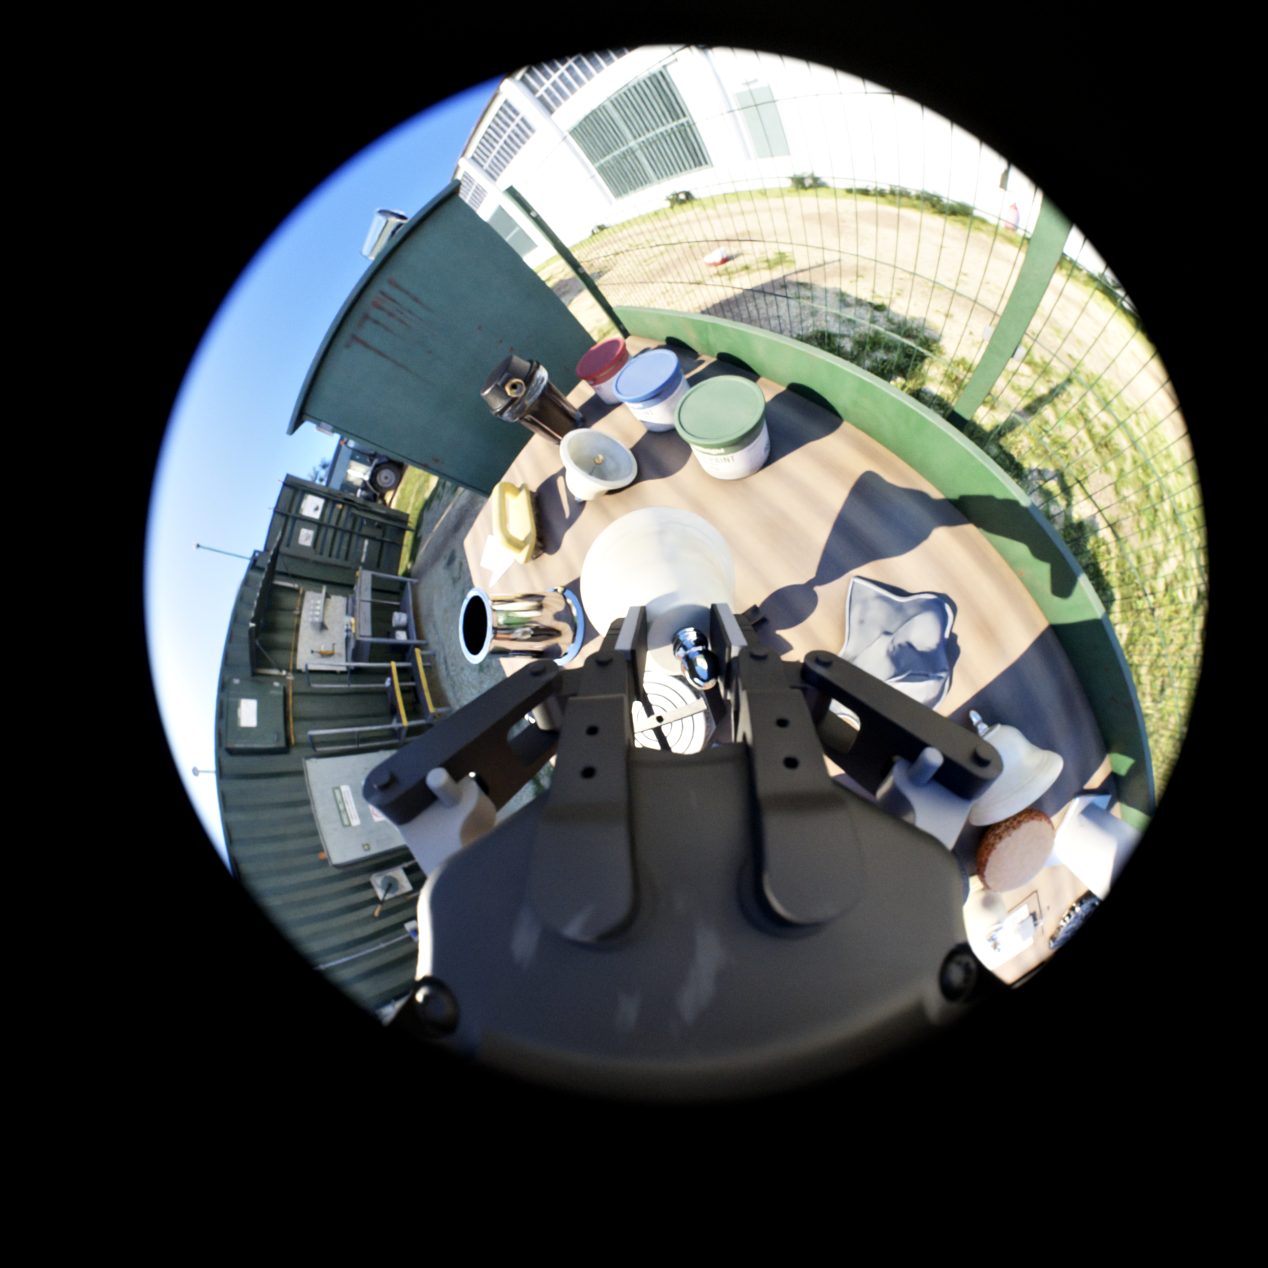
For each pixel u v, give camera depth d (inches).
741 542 11.62
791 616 10.31
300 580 57.58
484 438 26.21
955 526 7.85
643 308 13.47
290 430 7.23
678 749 8.60
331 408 10.28
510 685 2.35
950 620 7.28
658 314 12.90
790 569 10.62
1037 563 4.83
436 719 77.43
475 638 11.57
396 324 10.32
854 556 9.64
